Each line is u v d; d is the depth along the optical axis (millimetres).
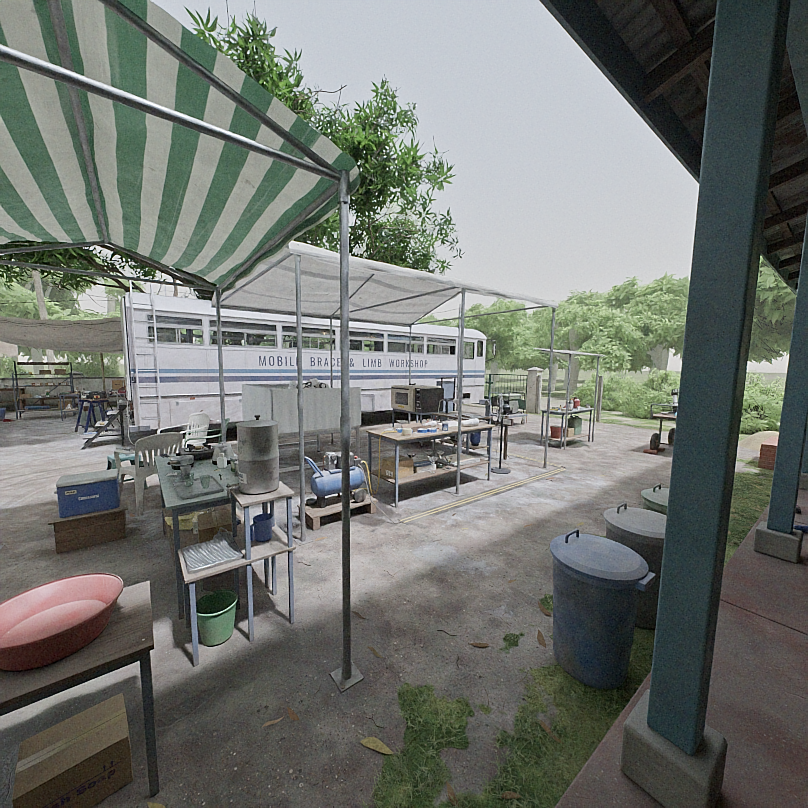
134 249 3392
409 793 1326
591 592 1705
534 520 3712
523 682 1799
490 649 2007
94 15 1124
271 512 2384
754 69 766
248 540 1976
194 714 1614
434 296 6804
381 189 9575
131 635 1272
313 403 4834
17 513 3731
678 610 933
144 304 6038
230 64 1213
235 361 7120
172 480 2573
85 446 6522
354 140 8920
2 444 6833
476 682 1796
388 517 3600
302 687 1756
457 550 3087
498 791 1334
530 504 4147
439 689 1755
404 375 9787
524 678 1822
